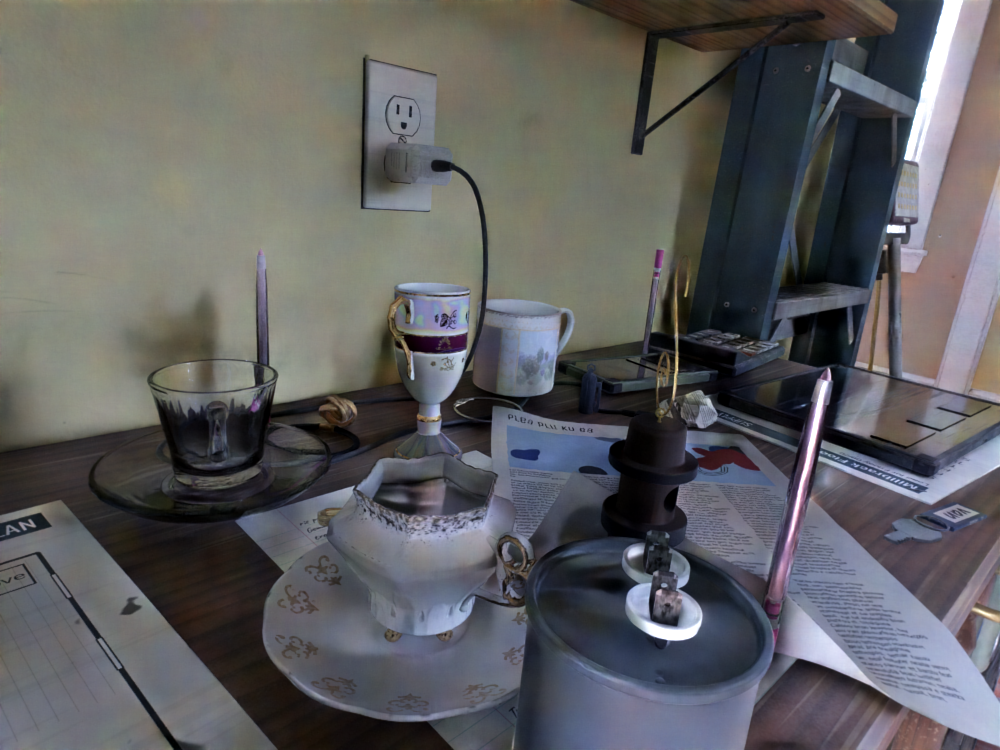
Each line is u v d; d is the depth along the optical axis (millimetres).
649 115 776
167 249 448
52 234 402
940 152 2994
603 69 700
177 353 471
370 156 530
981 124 2891
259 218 486
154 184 433
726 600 187
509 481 406
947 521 406
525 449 462
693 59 806
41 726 210
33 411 419
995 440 572
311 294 531
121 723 213
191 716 218
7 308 396
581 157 712
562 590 185
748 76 844
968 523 408
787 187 821
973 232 2960
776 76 819
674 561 190
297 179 498
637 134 761
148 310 450
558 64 653
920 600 325
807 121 797
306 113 490
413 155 507
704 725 151
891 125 1005
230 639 256
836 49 978
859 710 249
